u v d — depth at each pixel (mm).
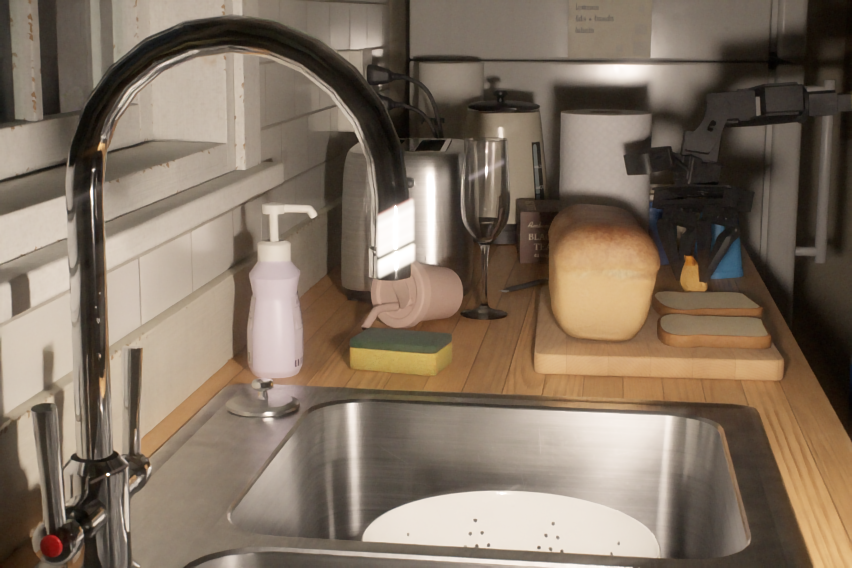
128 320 1193
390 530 1208
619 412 1284
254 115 1569
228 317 1462
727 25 2514
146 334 1204
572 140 1885
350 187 1755
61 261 972
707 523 1248
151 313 1253
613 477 1291
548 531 1252
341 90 811
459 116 2408
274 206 1395
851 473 1115
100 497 870
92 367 864
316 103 1922
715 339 1440
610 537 1214
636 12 2530
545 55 2570
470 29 2582
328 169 2015
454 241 1752
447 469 1313
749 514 1015
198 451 1160
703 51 2528
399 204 820
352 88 811
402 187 821
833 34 3628
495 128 2215
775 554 940
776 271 2576
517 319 1677
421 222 1740
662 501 1286
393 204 819
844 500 1052
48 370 1026
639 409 1285
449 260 1752
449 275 1650
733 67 2525
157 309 1269
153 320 1252
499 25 2573
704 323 1496
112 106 835
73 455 893
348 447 1320
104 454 877
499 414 1300
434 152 1761
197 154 1399
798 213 3718
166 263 1291
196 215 1282
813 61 3647
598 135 1861
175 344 1285
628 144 1865
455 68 2393
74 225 850
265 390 1279
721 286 1883
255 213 1609
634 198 1883
